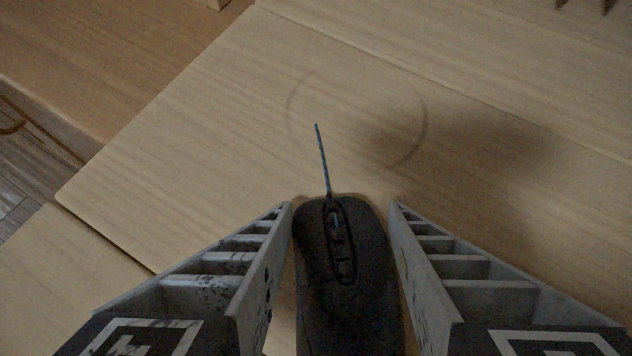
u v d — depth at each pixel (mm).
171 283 81
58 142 542
